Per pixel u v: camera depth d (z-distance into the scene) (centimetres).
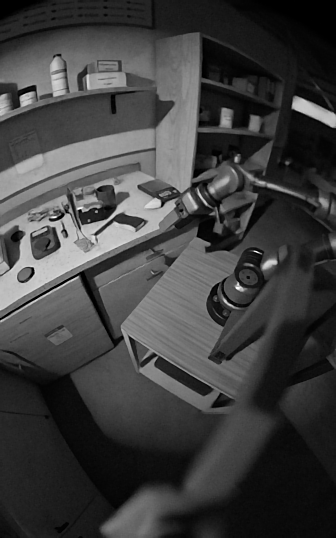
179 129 81.4
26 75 33.8
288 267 17.3
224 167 33.1
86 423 108.2
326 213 23.9
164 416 111.8
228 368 54.4
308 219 248.4
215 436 10.4
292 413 80.7
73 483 61.3
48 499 37.8
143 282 102.0
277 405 9.6
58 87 41.2
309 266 16.2
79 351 110.4
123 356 136.3
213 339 60.1
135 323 64.0
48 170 82.1
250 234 212.9
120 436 104.0
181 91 61.5
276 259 40.0
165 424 108.6
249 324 30.6
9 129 52.4
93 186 94.5
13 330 65.7
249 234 212.8
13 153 62.8
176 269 76.7
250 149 129.9
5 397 67.1
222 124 87.2
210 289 71.1
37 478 44.4
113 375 128.3
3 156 60.8
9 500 22.9
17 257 69.5
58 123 65.0
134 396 120.0
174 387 109.7
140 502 6.6
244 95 67.0
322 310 150.6
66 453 81.1
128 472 88.9
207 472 7.7
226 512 5.6
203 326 62.8
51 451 70.0
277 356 11.6
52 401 115.5
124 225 74.4
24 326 68.4
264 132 106.9
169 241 89.7
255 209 248.5
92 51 37.4
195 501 6.5
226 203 150.7
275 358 11.6
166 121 83.9
